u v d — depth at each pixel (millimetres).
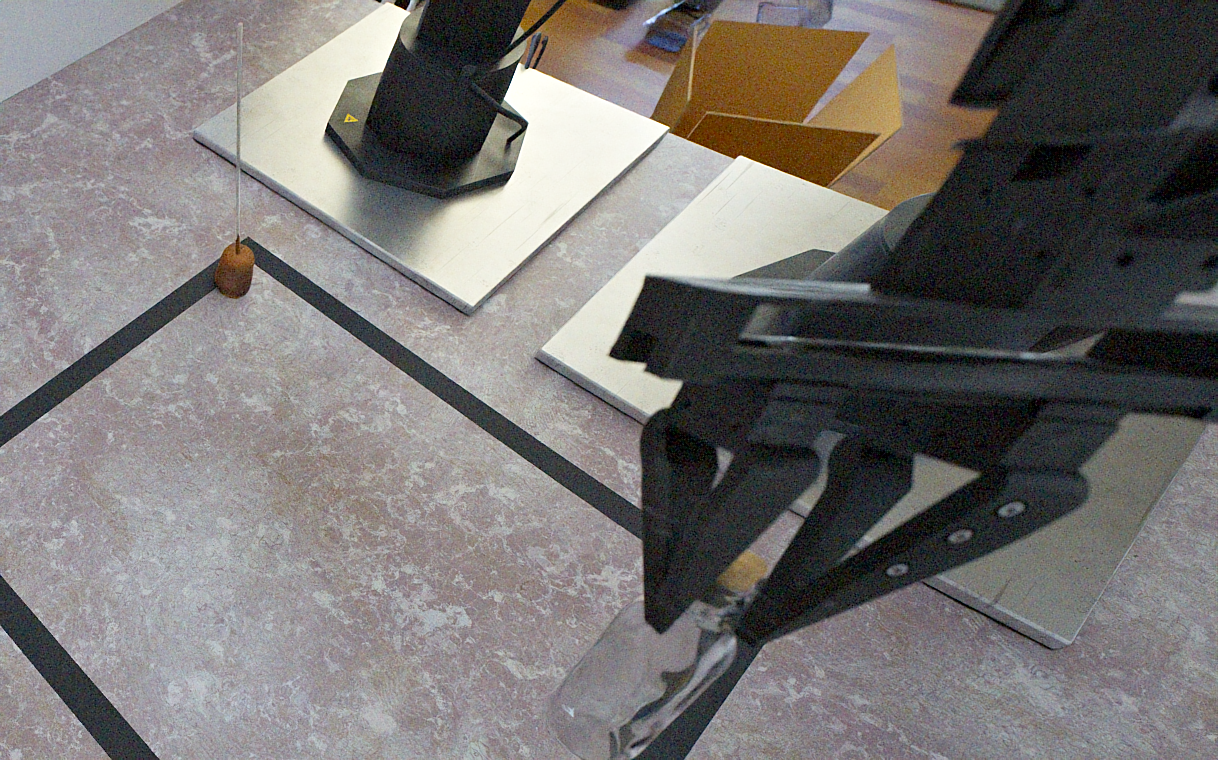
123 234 740
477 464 600
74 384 645
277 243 731
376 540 567
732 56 1771
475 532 569
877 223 589
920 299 217
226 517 578
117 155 802
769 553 557
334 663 519
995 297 206
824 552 273
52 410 632
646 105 2410
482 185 748
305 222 745
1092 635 523
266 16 931
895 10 2574
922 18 2544
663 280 236
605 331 653
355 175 764
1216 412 221
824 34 1710
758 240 701
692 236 707
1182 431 587
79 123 831
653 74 2486
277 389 640
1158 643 520
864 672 512
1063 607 522
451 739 493
